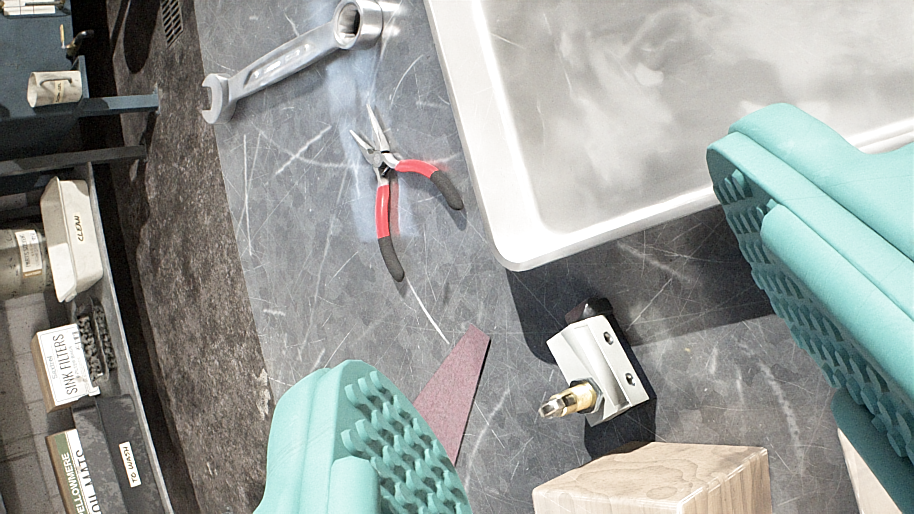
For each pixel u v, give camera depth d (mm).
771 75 348
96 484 2743
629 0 380
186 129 2356
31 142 2279
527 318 484
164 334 2818
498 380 514
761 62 349
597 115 413
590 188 429
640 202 412
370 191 544
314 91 557
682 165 390
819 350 80
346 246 577
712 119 373
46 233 2550
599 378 411
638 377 436
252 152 629
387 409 89
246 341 2404
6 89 2005
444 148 489
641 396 428
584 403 404
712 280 400
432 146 495
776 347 388
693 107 377
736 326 399
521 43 429
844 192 59
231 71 623
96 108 2265
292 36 558
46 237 2553
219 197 2308
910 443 63
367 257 565
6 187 2599
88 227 2457
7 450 2738
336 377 82
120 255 2949
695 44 366
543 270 466
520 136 448
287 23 558
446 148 488
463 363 528
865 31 314
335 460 71
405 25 482
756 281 94
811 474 394
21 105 2051
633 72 392
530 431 508
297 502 68
